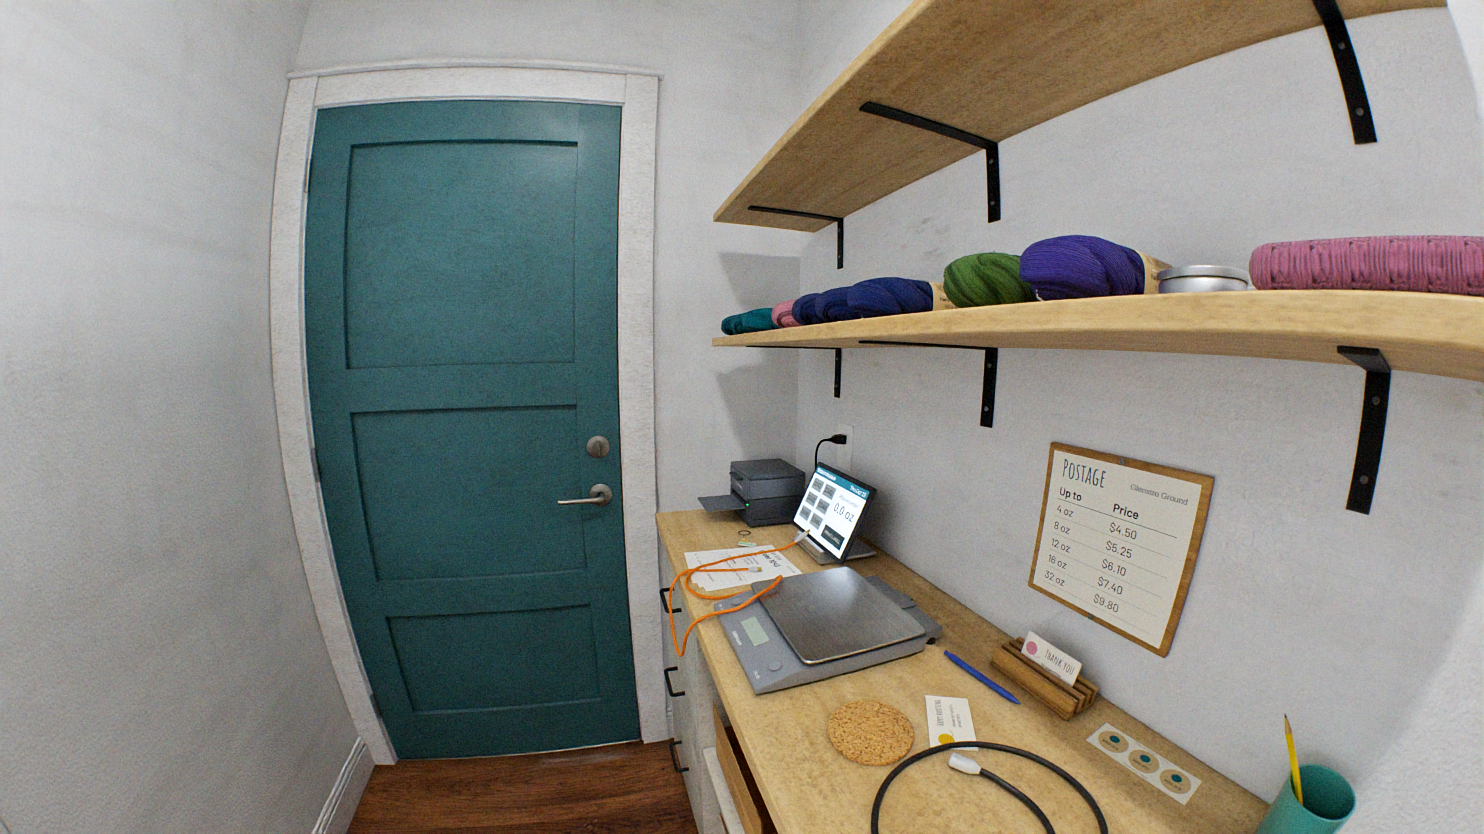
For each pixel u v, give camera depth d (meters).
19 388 0.227
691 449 1.323
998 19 0.342
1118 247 0.286
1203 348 0.291
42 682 0.191
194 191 0.575
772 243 1.304
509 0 0.960
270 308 0.892
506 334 1.136
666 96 1.143
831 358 1.187
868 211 0.978
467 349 1.110
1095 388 0.507
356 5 0.821
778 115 1.247
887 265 0.928
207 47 0.482
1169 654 0.396
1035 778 0.371
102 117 0.291
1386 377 0.193
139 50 0.313
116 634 0.374
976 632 0.652
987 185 0.641
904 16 0.375
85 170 0.292
